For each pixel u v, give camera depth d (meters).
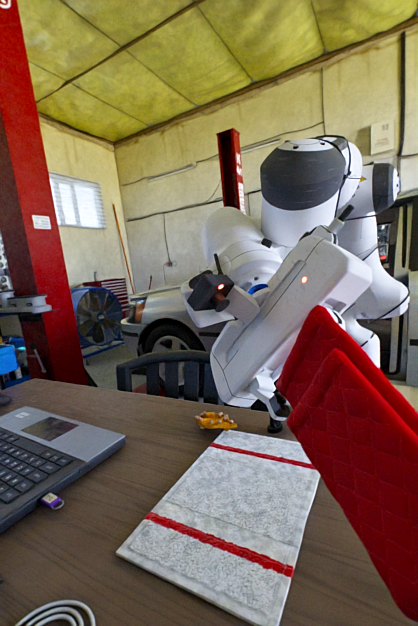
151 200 6.909
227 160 4.412
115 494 0.430
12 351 1.023
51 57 4.132
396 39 4.354
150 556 0.325
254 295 0.316
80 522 0.387
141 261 7.399
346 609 0.261
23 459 0.504
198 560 0.314
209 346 2.307
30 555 0.347
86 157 6.459
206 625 0.261
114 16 3.616
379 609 0.259
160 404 0.711
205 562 0.311
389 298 0.819
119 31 3.853
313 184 0.339
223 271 0.346
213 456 0.485
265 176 0.363
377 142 4.616
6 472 0.473
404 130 4.512
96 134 6.495
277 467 0.443
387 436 0.167
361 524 0.194
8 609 0.291
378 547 0.183
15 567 0.334
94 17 3.580
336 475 0.209
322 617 0.257
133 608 0.280
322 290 0.252
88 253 6.481
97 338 4.212
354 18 3.951
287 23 3.934
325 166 0.337
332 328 0.216
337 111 4.866
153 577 0.307
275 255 0.354
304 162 0.336
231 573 0.297
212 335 2.258
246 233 0.391
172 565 0.312
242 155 5.726
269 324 0.300
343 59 4.695
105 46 4.107
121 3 3.380
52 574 0.321
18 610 0.289
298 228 0.380
